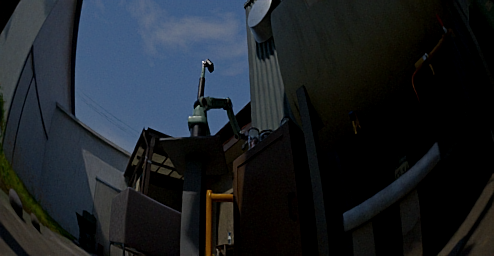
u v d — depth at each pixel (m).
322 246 0.524
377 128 0.978
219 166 1.182
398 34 0.513
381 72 0.614
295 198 0.891
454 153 0.401
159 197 6.574
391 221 0.730
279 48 0.966
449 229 0.219
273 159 1.089
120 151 5.990
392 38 0.534
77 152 4.546
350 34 0.662
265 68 2.075
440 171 0.499
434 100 0.622
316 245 0.858
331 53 0.724
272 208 0.988
